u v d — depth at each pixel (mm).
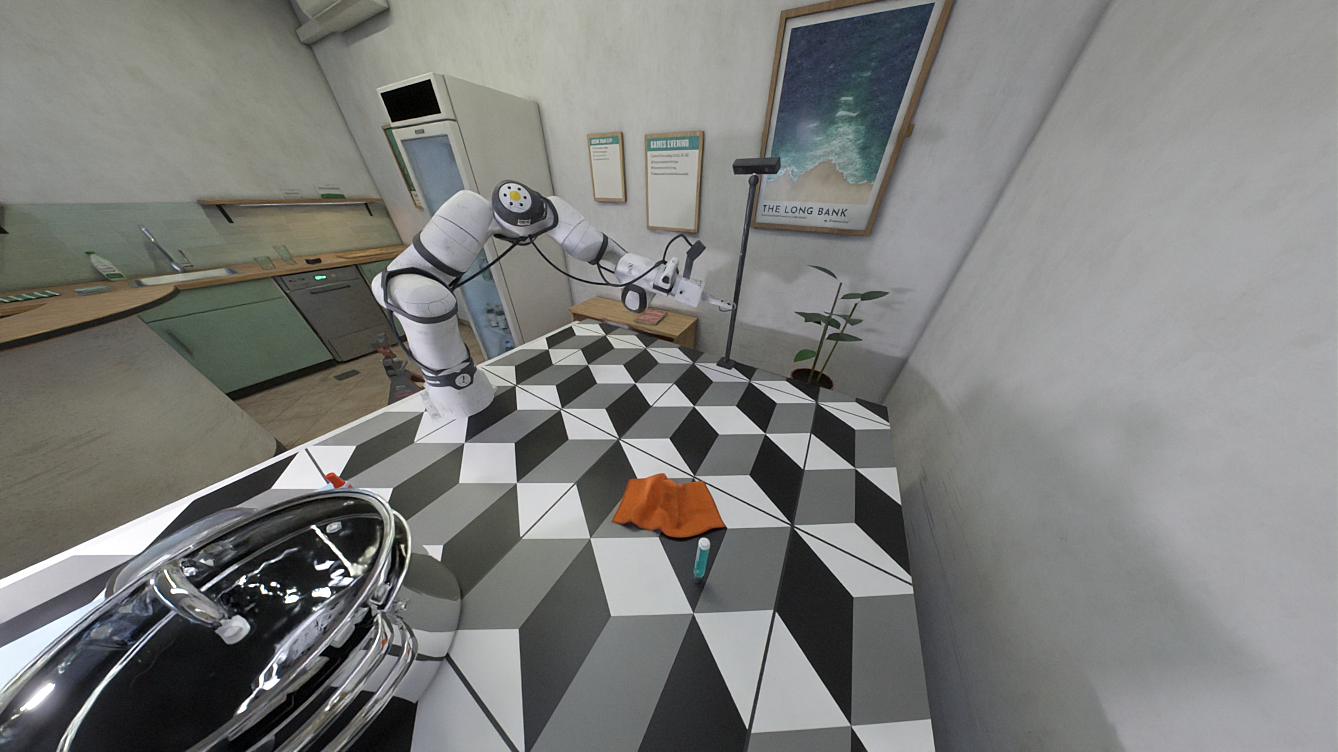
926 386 1105
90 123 1628
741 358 1800
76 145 1611
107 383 1022
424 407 789
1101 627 398
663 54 1210
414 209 2681
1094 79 692
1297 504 278
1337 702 233
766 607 423
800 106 1086
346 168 2593
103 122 1658
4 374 842
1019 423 639
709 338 1838
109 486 1013
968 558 666
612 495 578
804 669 365
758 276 1500
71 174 1620
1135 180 530
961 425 835
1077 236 623
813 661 372
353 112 2393
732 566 471
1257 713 266
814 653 379
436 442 681
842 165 1115
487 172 1450
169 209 1906
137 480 1070
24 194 1531
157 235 1893
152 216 1861
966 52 851
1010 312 766
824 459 671
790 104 1096
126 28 1643
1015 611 522
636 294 827
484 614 405
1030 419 614
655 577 454
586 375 951
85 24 1549
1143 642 354
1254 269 352
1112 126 608
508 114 1460
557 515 538
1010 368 711
